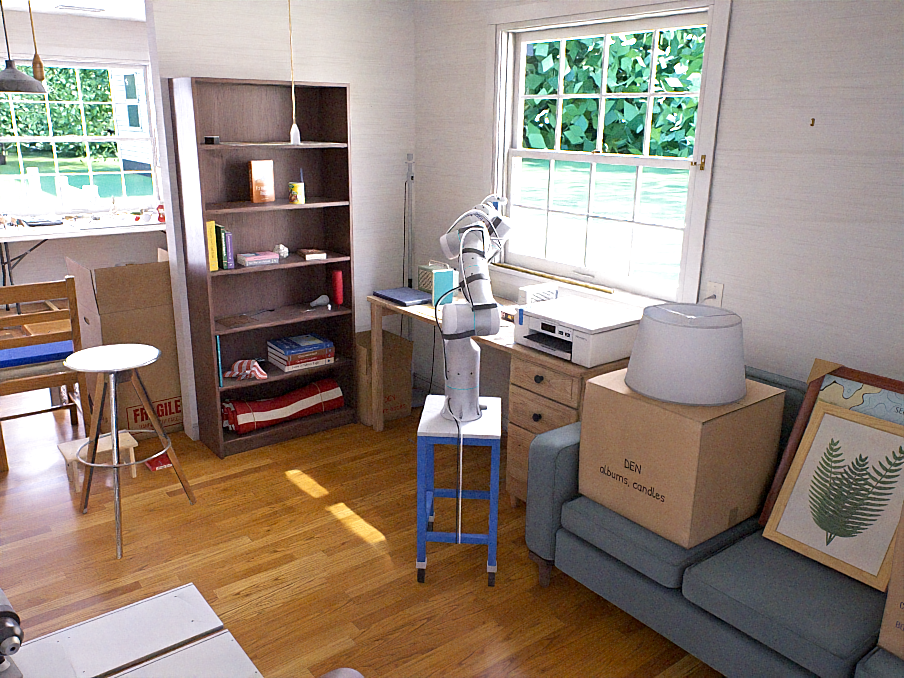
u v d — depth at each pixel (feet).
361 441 13.378
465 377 8.991
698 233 9.982
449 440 8.798
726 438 7.521
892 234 8.181
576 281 12.069
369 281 14.819
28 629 8.484
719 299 9.942
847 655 6.238
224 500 11.302
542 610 8.882
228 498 11.362
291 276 13.640
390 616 8.743
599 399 8.189
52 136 22.003
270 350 13.515
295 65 12.893
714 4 9.297
